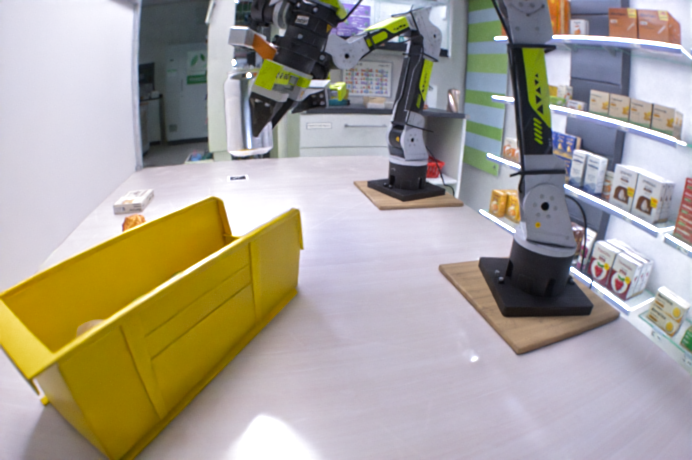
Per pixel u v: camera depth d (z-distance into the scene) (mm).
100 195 831
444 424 295
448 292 507
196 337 316
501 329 409
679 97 859
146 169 1176
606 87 1146
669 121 791
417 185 878
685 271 936
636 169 1033
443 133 2112
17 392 256
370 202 862
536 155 401
